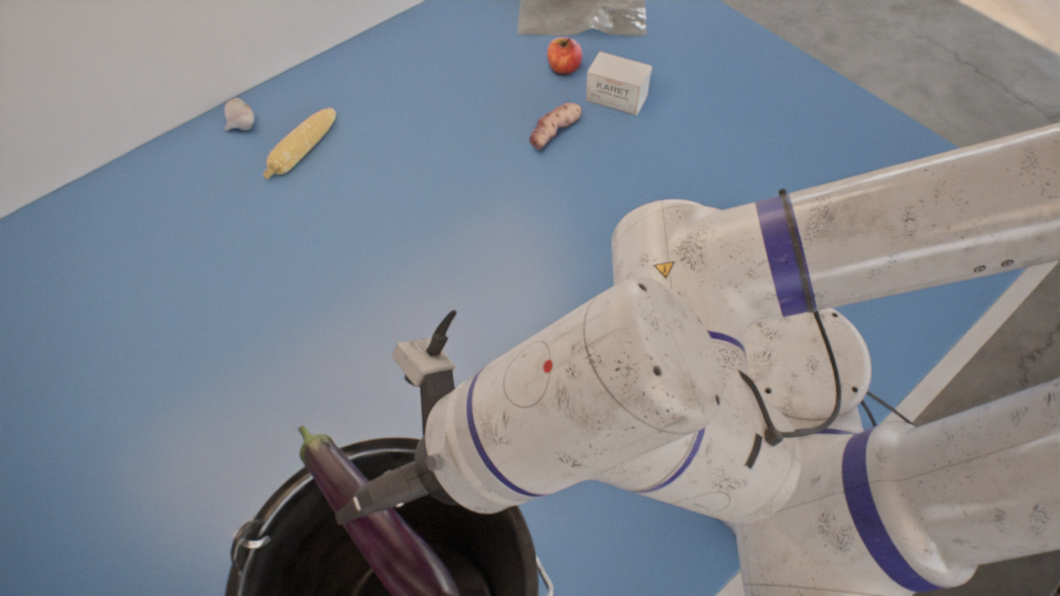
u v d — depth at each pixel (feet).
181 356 3.700
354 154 4.465
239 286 3.935
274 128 4.603
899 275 1.683
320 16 4.806
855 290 1.732
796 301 1.777
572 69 4.761
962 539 1.940
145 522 3.232
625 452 1.364
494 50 4.990
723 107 4.650
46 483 3.336
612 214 4.174
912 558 2.006
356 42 5.062
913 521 2.010
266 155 4.473
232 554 2.239
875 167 4.349
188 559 3.141
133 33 4.049
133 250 4.081
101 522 3.234
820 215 1.716
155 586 3.080
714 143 4.474
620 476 1.470
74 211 4.249
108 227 4.177
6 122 3.896
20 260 4.055
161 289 3.931
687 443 1.483
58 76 3.925
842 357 2.543
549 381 1.362
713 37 5.038
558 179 4.328
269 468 3.366
